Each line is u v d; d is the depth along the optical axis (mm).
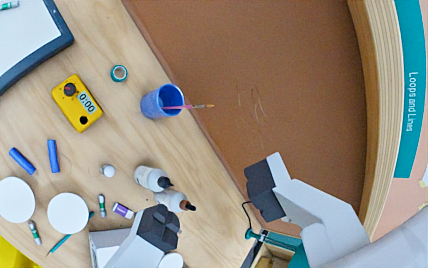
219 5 300
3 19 173
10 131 238
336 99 300
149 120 482
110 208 398
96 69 374
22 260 491
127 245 67
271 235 2304
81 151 356
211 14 322
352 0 107
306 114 363
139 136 461
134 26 435
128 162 439
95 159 379
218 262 673
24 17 208
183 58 445
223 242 693
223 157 658
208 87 470
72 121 313
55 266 277
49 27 256
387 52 75
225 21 319
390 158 116
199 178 607
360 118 290
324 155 402
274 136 458
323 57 266
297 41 274
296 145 435
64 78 321
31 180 270
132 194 443
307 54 280
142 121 467
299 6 230
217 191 668
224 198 696
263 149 514
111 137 408
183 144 562
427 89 167
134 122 451
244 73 383
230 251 727
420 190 264
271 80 358
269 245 2211
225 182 700
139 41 450
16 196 215
